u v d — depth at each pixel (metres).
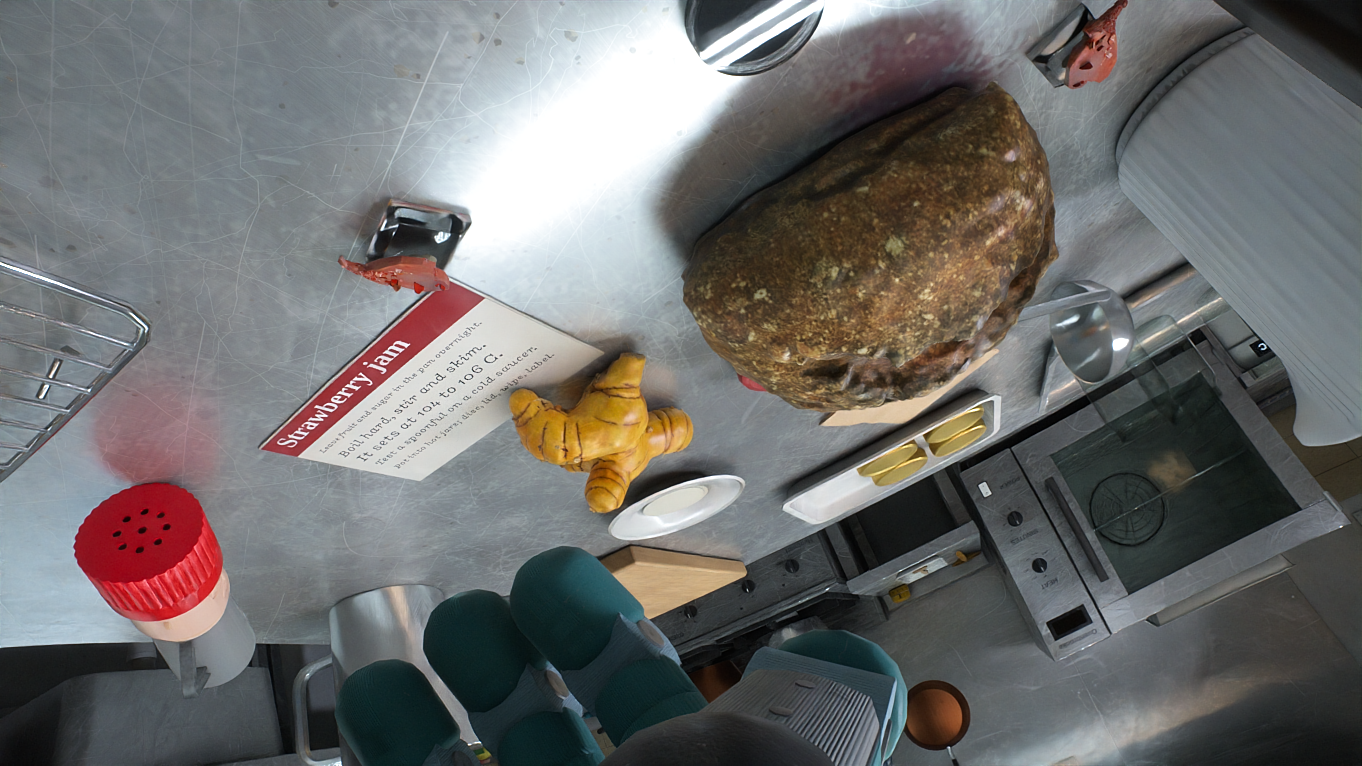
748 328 0.267
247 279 0.220
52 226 0.174
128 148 0.164
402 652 0.503
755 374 0.292
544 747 0.101
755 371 0.290
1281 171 0.259
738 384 0.431
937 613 2.327
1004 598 2.244
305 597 0.496
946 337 0.252
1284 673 1.808
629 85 0.212
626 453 0.369
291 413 0.294
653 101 0.221
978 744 2.121
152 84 0.153
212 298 0.220
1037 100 0.285
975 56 0.249
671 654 0.108
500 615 0.114
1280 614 1.856
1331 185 0.247
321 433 0.313
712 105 0.231
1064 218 0.392
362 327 0.264
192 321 0.225
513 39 0.184
